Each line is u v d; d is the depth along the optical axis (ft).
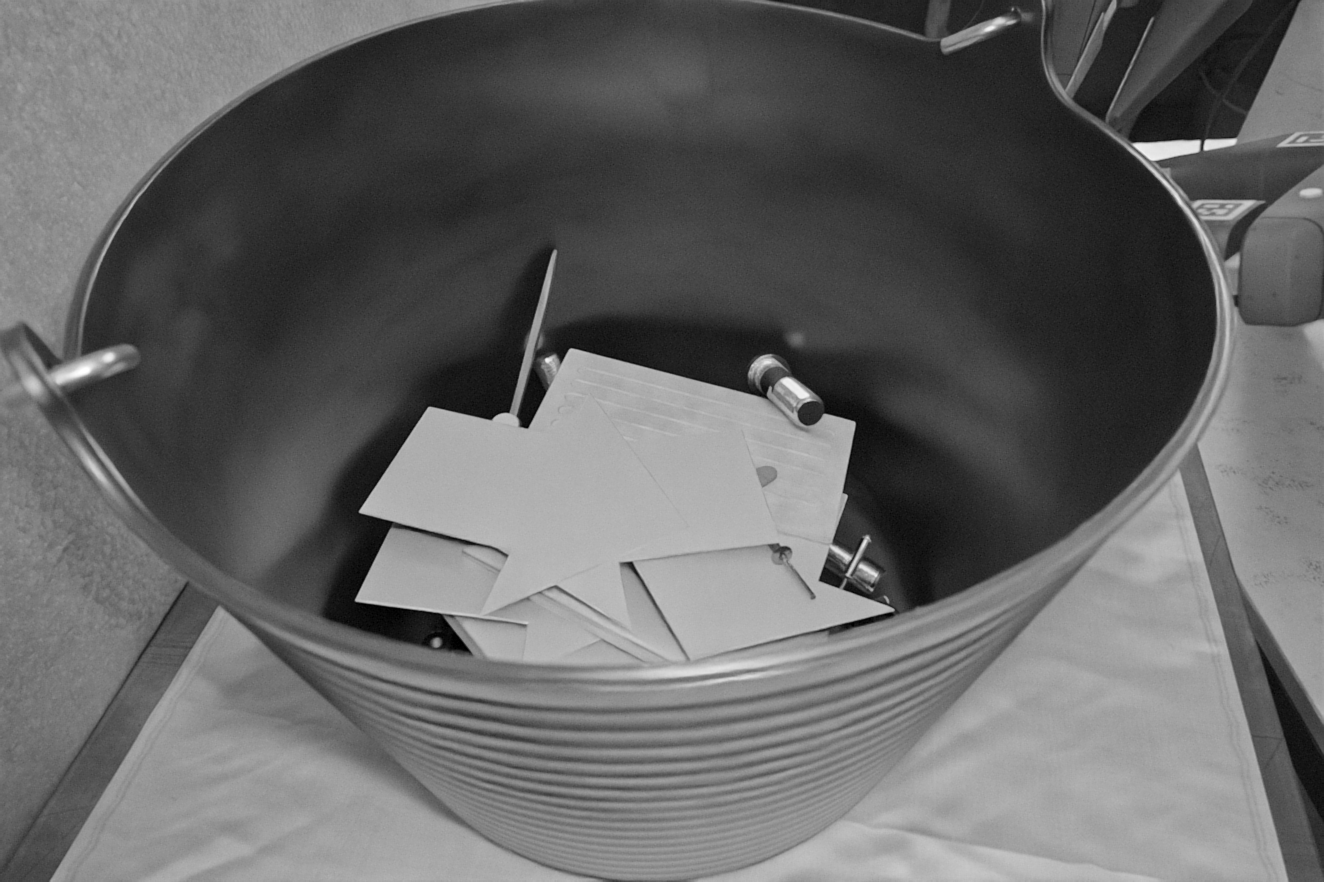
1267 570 2.053
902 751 1.005
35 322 1.174
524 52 1.319
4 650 1.190
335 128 1.216
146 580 1.445
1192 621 1.450
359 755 1.312
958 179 1.251
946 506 1.377
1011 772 1.288
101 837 1.244
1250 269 0.943
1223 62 6.020
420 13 2.144
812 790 0.896
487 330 1.517
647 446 1.419
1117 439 0.919
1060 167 1.114
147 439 0.877
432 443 1.404
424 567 1.327
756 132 1.393
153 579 1.461
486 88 1.325
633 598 1.302
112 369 0.709
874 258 1.400
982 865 1.201
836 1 6.984
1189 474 1.664
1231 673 1.387
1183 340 0.862
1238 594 1.487
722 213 1.481
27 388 0.645
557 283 1.535
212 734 1.341
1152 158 3.267
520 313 1.535
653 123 1.407
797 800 0.918
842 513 1.586
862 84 1.296
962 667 0.750
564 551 1.270
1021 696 1.367
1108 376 0.999
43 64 1.137
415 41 1.242
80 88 1.198
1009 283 1.209
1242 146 1.205
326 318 1.268
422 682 0.598
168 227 1.012
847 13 7.031
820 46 1.296
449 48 1.272
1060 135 1.105
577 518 1.312
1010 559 1.121
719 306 1.581
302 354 1.231
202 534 0.868
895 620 0.584
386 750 0.976
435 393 1.492
